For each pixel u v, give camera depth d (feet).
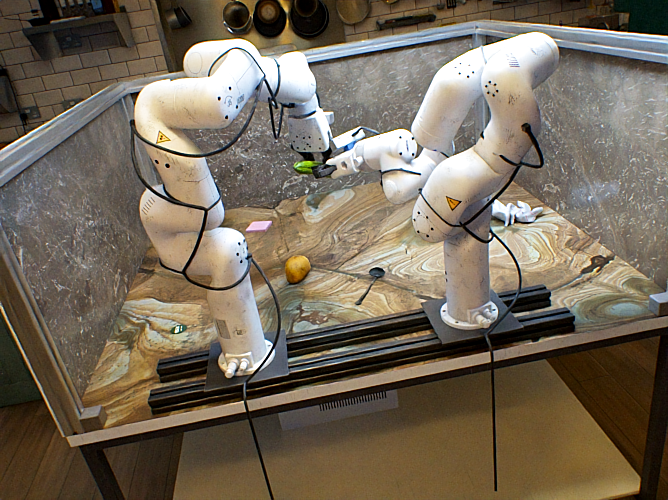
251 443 6.253
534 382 6.451
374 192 7.232
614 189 4.706
